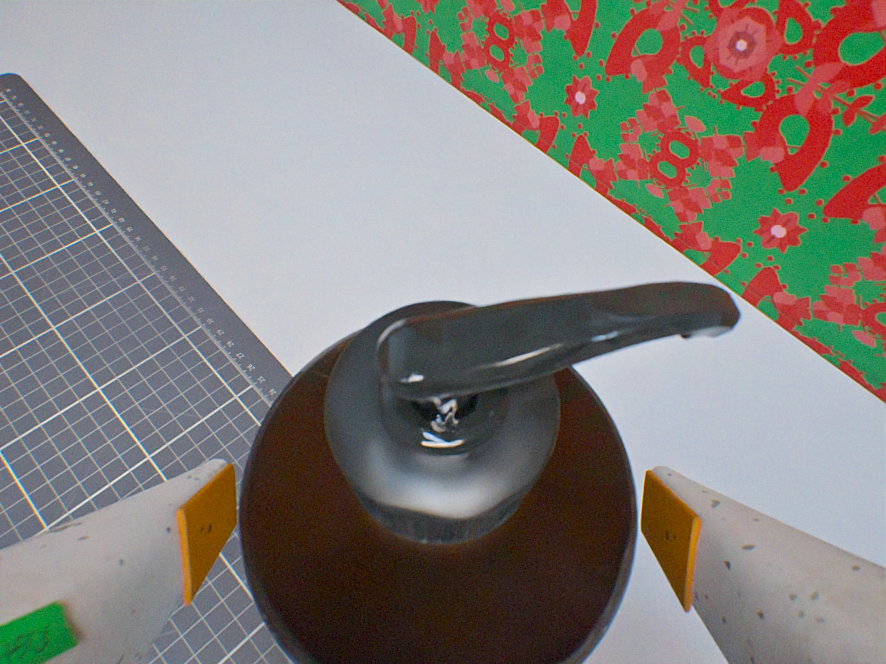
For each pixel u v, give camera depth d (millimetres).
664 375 339
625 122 368
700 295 56
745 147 321
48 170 364
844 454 324
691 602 86
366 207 383
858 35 255
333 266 353
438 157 418
